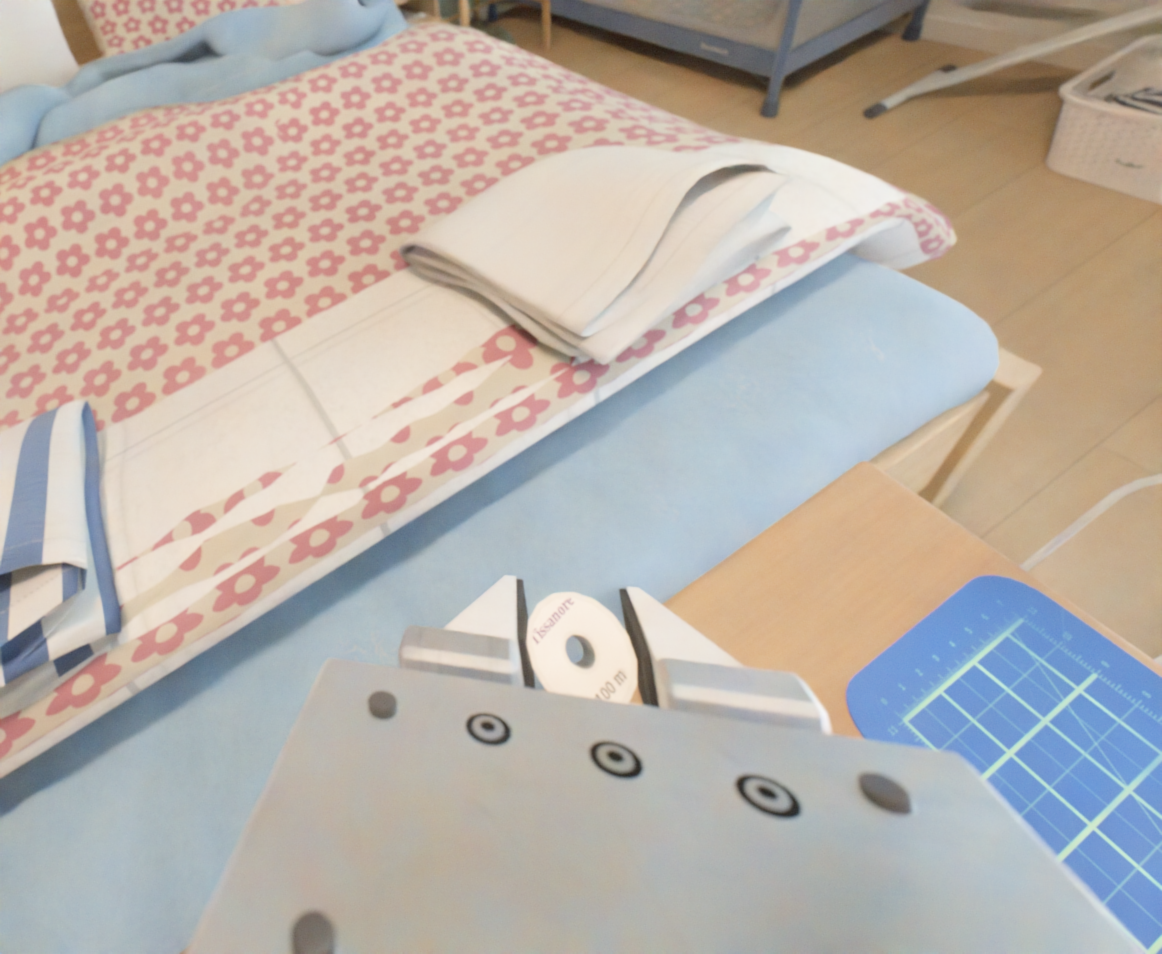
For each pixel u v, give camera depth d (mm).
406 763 105
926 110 1628
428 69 1195
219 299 874
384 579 580
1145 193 1263
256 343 789
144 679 482
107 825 487
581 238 626
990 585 324
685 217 597
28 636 450
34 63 1718
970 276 1228
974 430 696
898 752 100
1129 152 1253
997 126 1524
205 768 500
